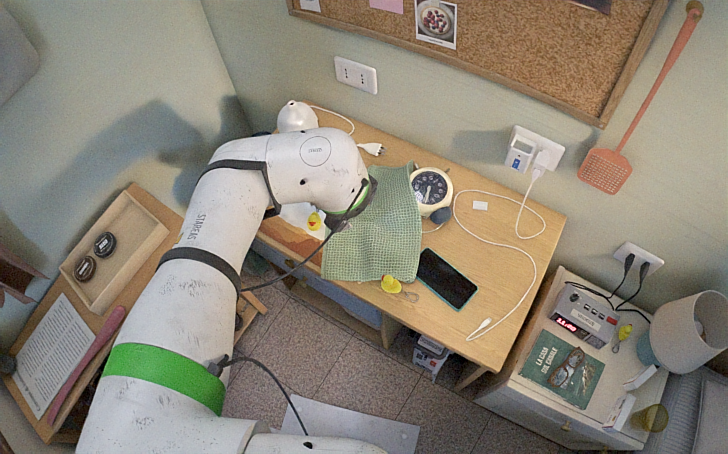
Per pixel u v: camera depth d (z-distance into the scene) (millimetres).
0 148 679
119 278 910
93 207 1015
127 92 960
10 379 804
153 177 1194
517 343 1155
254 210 514
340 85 1034
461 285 871
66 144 850
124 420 261
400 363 1533
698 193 660
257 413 1446
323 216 970
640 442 861
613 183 786
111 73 884
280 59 1072
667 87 548
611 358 978
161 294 359
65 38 717
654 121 613
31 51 605
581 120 714
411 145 1068
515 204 973
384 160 1047
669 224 768
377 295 877
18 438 682
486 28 659
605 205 850
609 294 1065
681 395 932
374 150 1045
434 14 691
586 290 1076
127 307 913
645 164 696
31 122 731
